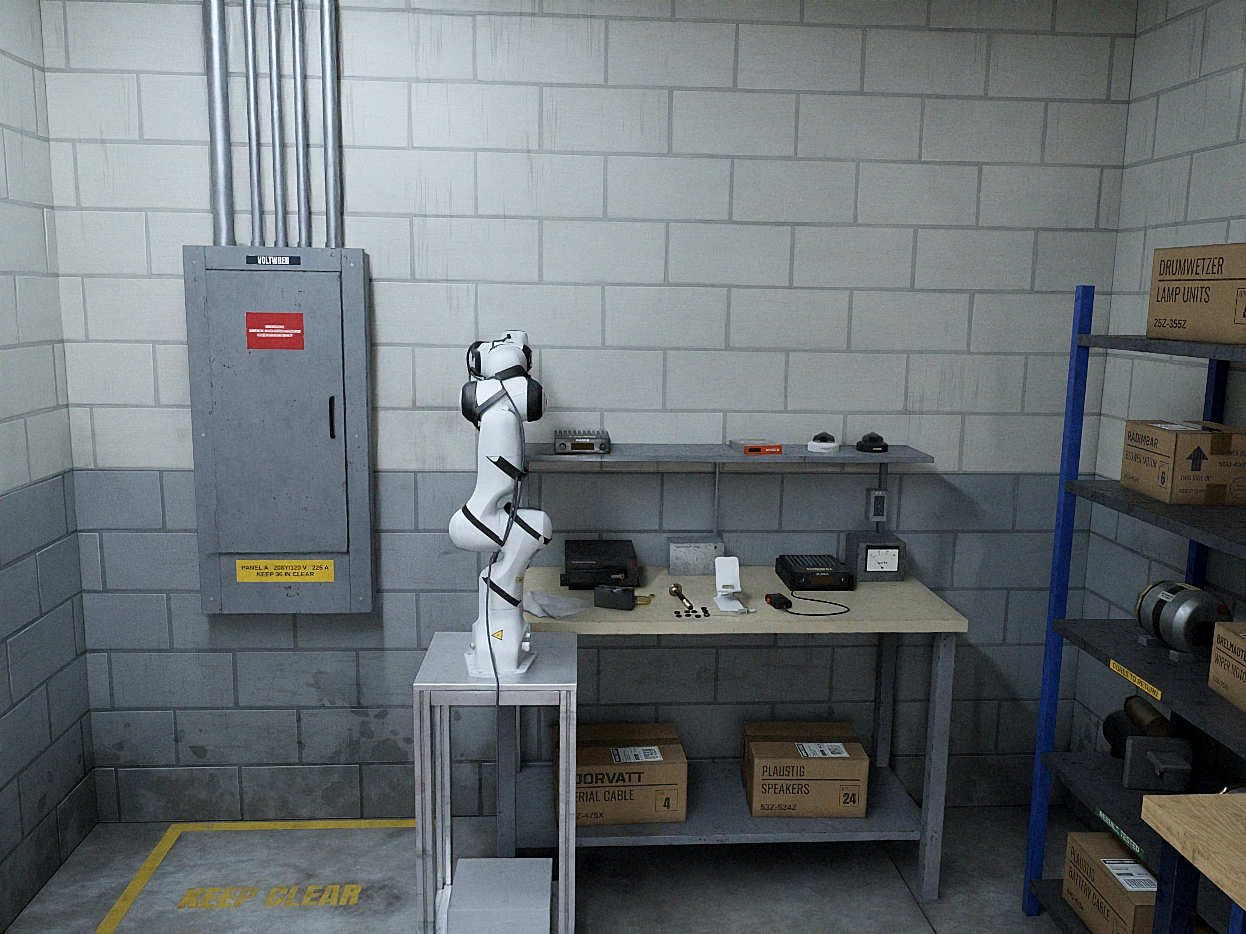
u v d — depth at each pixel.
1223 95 2.884
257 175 3.139
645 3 3.203
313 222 3.243
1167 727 2.756
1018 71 3.313
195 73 3.149
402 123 3.213
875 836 3.160
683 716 3.598
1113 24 3.309
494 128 3.233
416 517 3.420
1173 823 1.835
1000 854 3.416
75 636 3.350
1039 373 3.482
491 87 3.212
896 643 3.525
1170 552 3.120
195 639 3.436
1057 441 3.526
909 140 3.326
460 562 3.454
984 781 3.717
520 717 3.479
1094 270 3.436
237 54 3.147
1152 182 3.225
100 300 3.237
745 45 3.243
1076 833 2.930
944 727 3.056
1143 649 2.680
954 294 3.419
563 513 3.450
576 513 3.453
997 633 3.626
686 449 3.307
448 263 3.291
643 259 3.330
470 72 3.201
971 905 3.126
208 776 3.516
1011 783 3.725
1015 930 3.005
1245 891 1.643
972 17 3.276
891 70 3.286
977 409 3.487
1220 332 2.306
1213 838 1.777
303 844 3.409
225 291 3.094
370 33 3.162
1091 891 2.802
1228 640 2.342
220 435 3.163
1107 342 2.641
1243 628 2.353
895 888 3.210
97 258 3.216
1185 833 1.800
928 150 3.335
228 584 3.253
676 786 3.171
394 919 3.010
